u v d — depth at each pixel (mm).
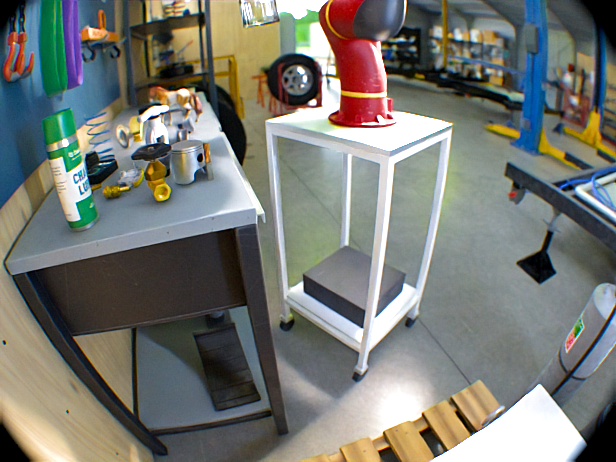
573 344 714
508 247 1885
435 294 1591
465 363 1202
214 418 888
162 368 1048
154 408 895
